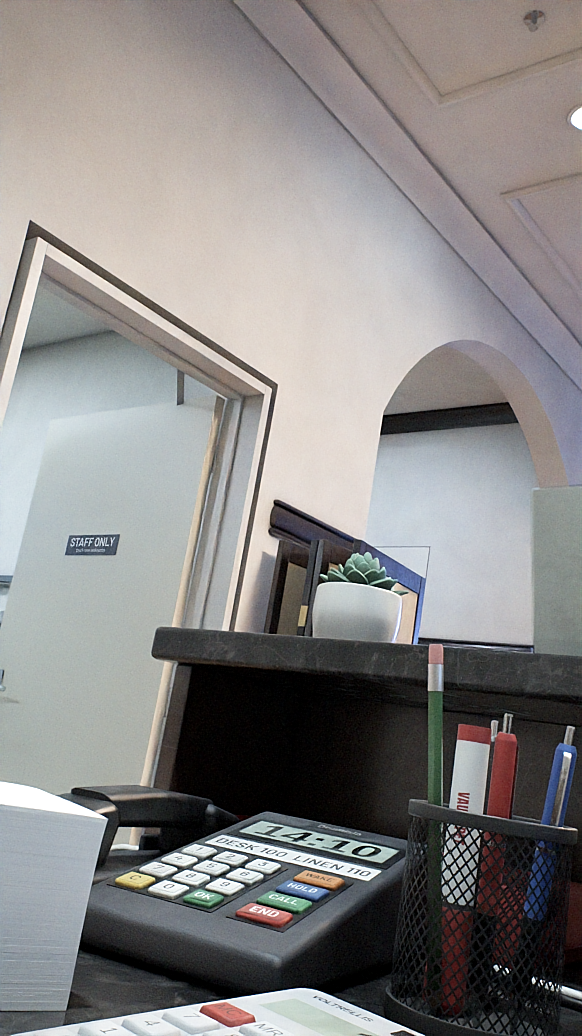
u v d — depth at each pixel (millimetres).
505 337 4250
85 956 454
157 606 2798
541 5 2752
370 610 831
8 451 4503
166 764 804
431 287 3708
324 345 3115
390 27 2918
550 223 3781
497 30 2867
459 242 3869
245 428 2858
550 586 722
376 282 3382
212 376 2782
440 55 3002
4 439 4555
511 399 4615
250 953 423
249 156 2823
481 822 424
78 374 4343
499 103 3168
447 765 832
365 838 605
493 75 3049
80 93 2310
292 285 2981
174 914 460
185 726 812
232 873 514
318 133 3112
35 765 2925
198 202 2640
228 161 2746
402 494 5691
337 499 3157
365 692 798
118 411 3201
